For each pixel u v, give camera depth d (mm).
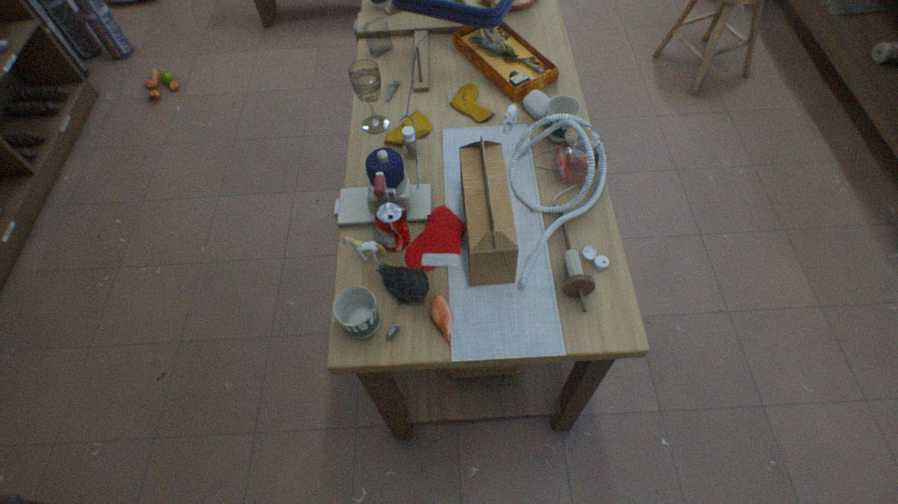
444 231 1130
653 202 2115
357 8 2948
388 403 1295
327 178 2254
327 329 1861
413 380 1543
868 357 1728
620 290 1042
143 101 2580
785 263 1936
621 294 1037
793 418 1630
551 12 1565
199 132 2443
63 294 1984
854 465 1550
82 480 1612
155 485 1595
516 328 1003
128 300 1958
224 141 2404
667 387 1699
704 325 1813
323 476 1591
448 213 1145
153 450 1653
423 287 998
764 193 2118
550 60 1442
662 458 1581
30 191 2164
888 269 1905
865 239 1979
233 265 2026
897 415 1623
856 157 2203
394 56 1478
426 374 1552
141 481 1603
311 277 1982
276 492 1571
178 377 1783
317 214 2148
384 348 993
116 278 2014
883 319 1799
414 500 1544
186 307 1932
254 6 2999
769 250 1969
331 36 2813
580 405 1388
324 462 1613
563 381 1524
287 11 2958
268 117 2481
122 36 2716
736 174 2178
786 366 1722
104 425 1703
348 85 2586
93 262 2060
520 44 1458
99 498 1581
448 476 1577
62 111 2414
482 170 1052
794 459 1565
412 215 1148
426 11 1379
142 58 2771
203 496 1573
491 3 1302
